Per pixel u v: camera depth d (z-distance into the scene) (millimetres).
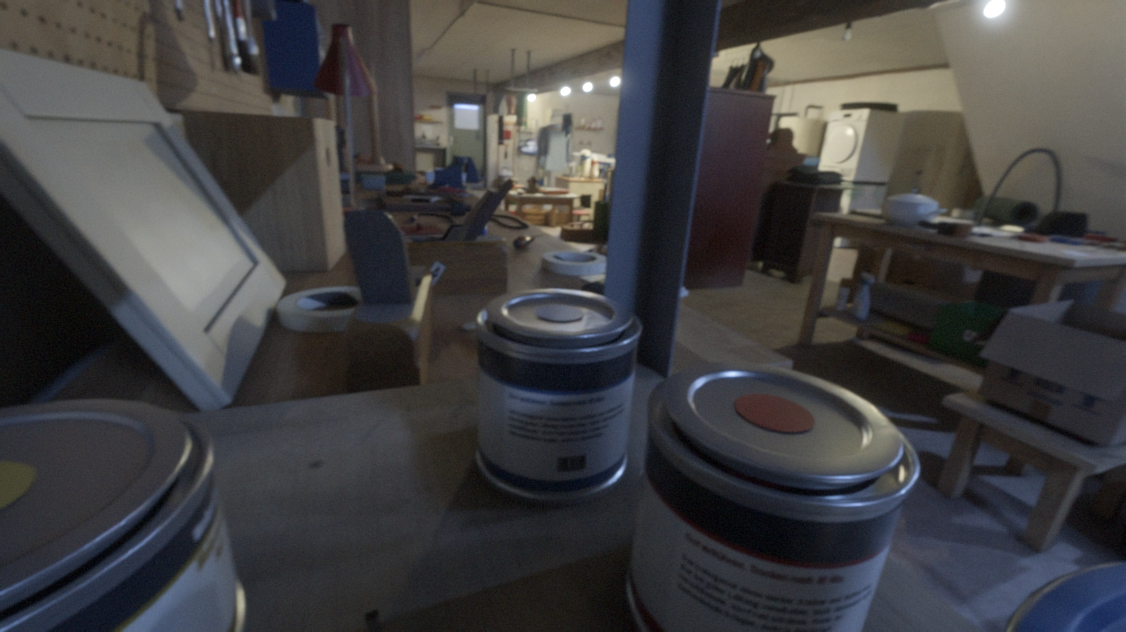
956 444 1692
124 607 105
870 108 6095
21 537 103
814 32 4980
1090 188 4247
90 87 415
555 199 6034
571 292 249
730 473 149
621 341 201
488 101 7965
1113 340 1337
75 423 142
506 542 192
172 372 348
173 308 360
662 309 341
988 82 4222
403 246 357
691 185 301
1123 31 3287
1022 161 4533
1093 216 4417
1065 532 1597
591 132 12383
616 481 227
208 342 383
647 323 361
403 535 192
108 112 423
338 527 194
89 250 309
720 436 130
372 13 2700
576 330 198
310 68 1539
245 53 995
